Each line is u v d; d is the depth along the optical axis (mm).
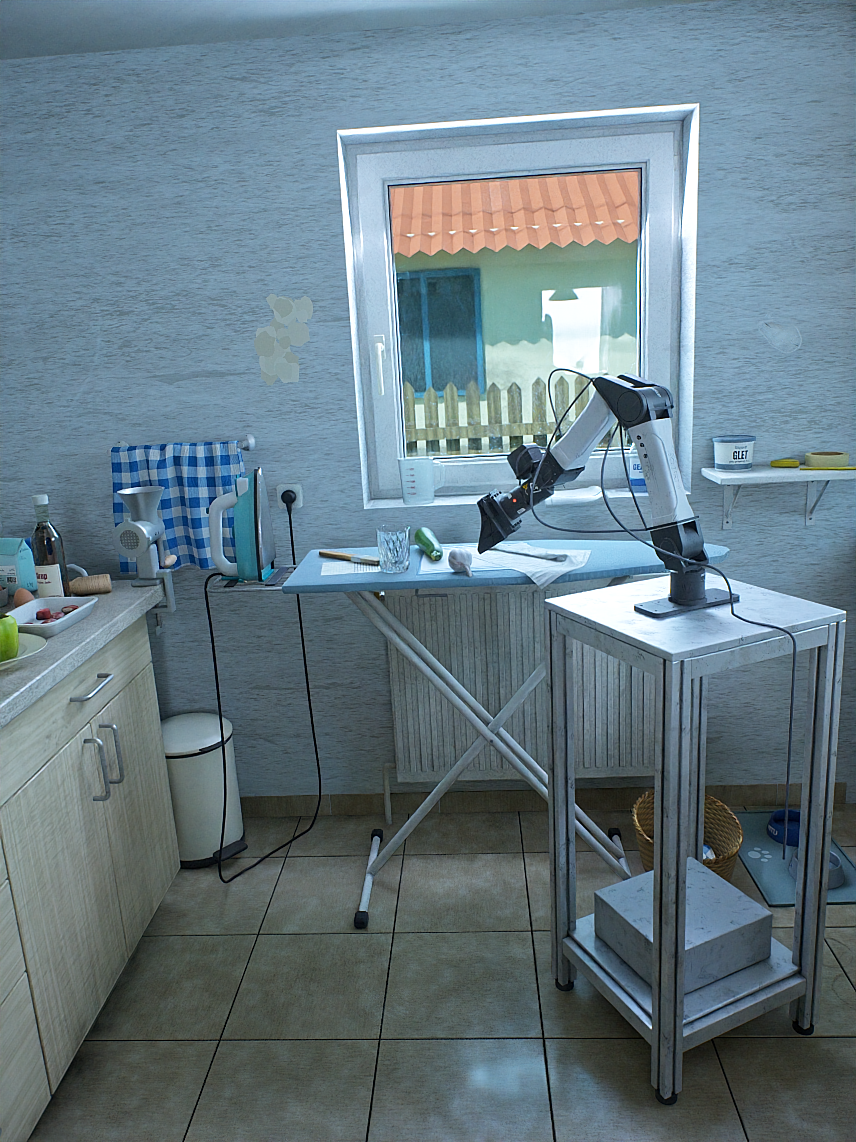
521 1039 1745
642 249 2347
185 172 2216
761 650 1440
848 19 2053
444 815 2610
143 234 2259
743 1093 1591
